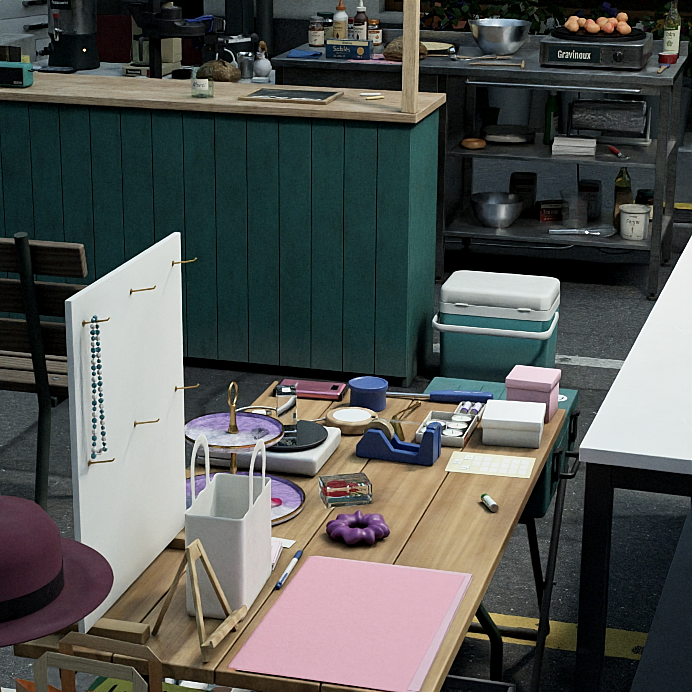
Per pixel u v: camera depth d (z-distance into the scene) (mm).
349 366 5741
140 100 5653
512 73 6631
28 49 7709
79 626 2398
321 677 2316
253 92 5745
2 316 6040
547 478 3491
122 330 2434
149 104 5648
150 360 2549
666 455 2698
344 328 5707
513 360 5655
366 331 5689
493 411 3198
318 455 3019
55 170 5824
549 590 3756
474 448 3158
